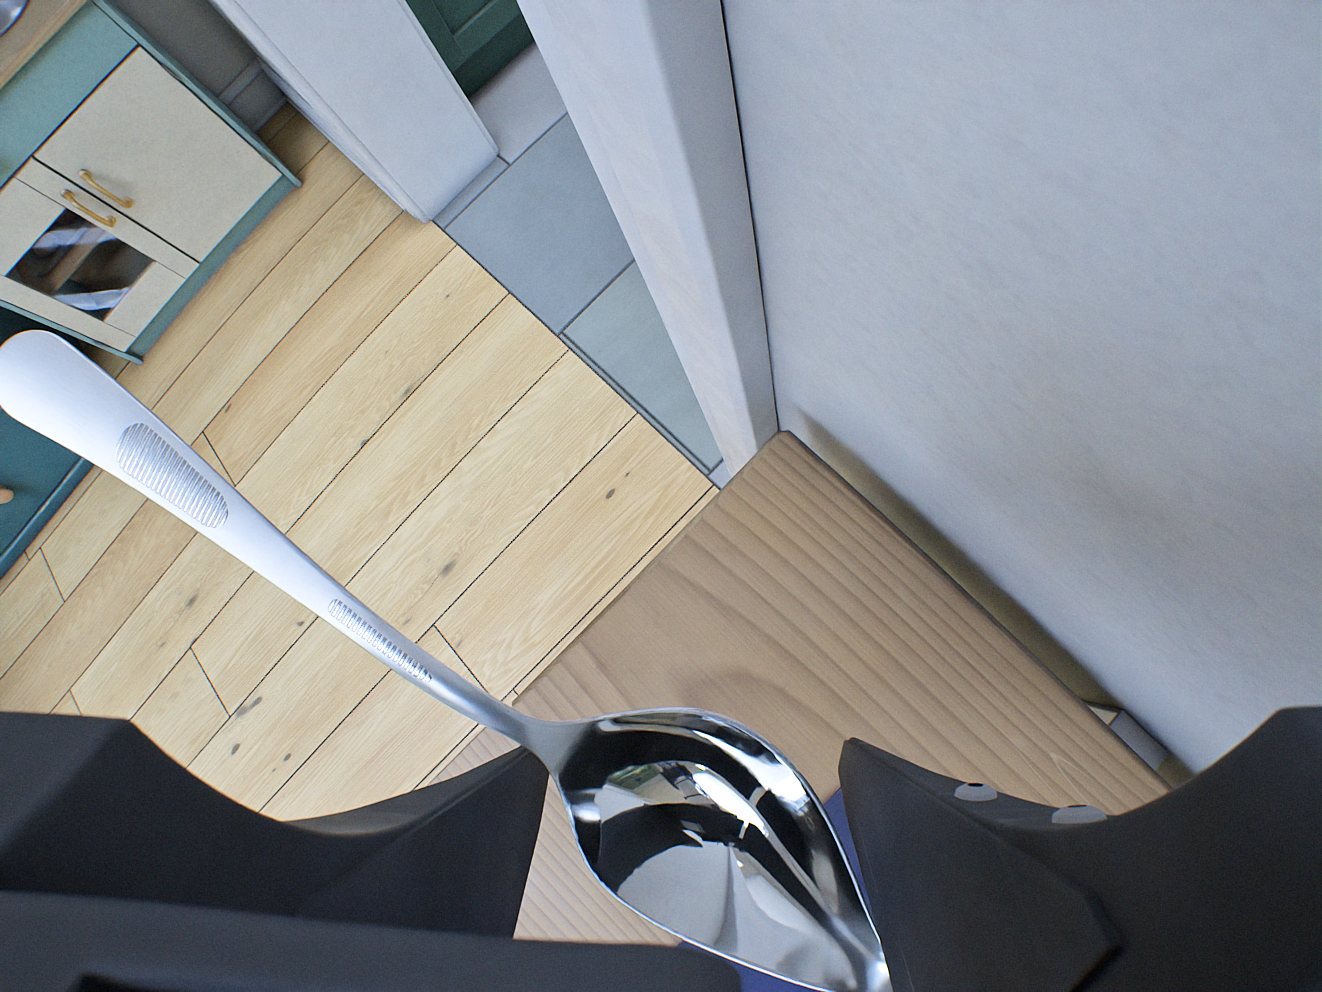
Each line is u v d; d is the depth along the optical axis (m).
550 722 0.128
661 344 1.179
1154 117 0.073
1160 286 0.093
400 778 1.107
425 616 1.161
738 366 0.275
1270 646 0.140
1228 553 0.129
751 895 0.138
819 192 0.154
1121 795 0.240
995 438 0.182
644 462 1.139
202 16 1.308
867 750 0.124
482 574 1.156
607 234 1.253
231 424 1.355
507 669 1.111
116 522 1.376
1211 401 0.102
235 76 1.445
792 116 0.136
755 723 0.276
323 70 0.956
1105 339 0.113
